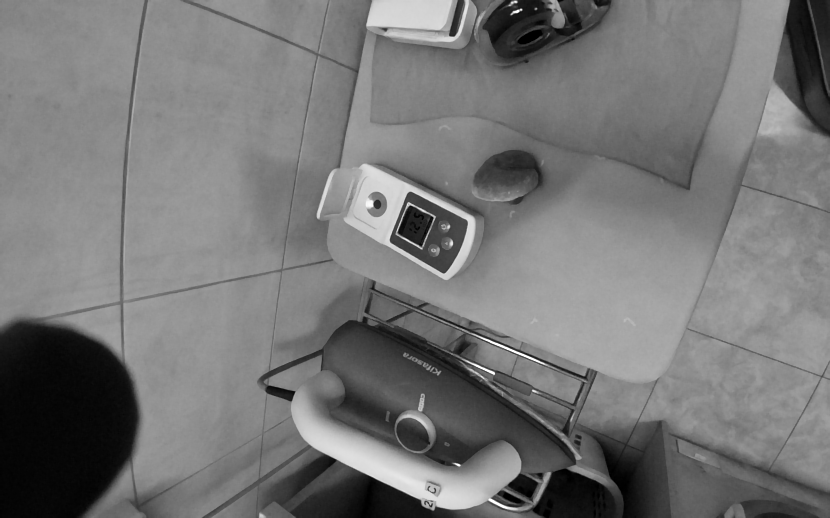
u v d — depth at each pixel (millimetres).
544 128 323
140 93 275
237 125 362
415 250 363
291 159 437
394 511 824
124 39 250
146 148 294
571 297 332
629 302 311
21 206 225
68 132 239
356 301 659
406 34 350
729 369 979
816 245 850
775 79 846
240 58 340
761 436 951
